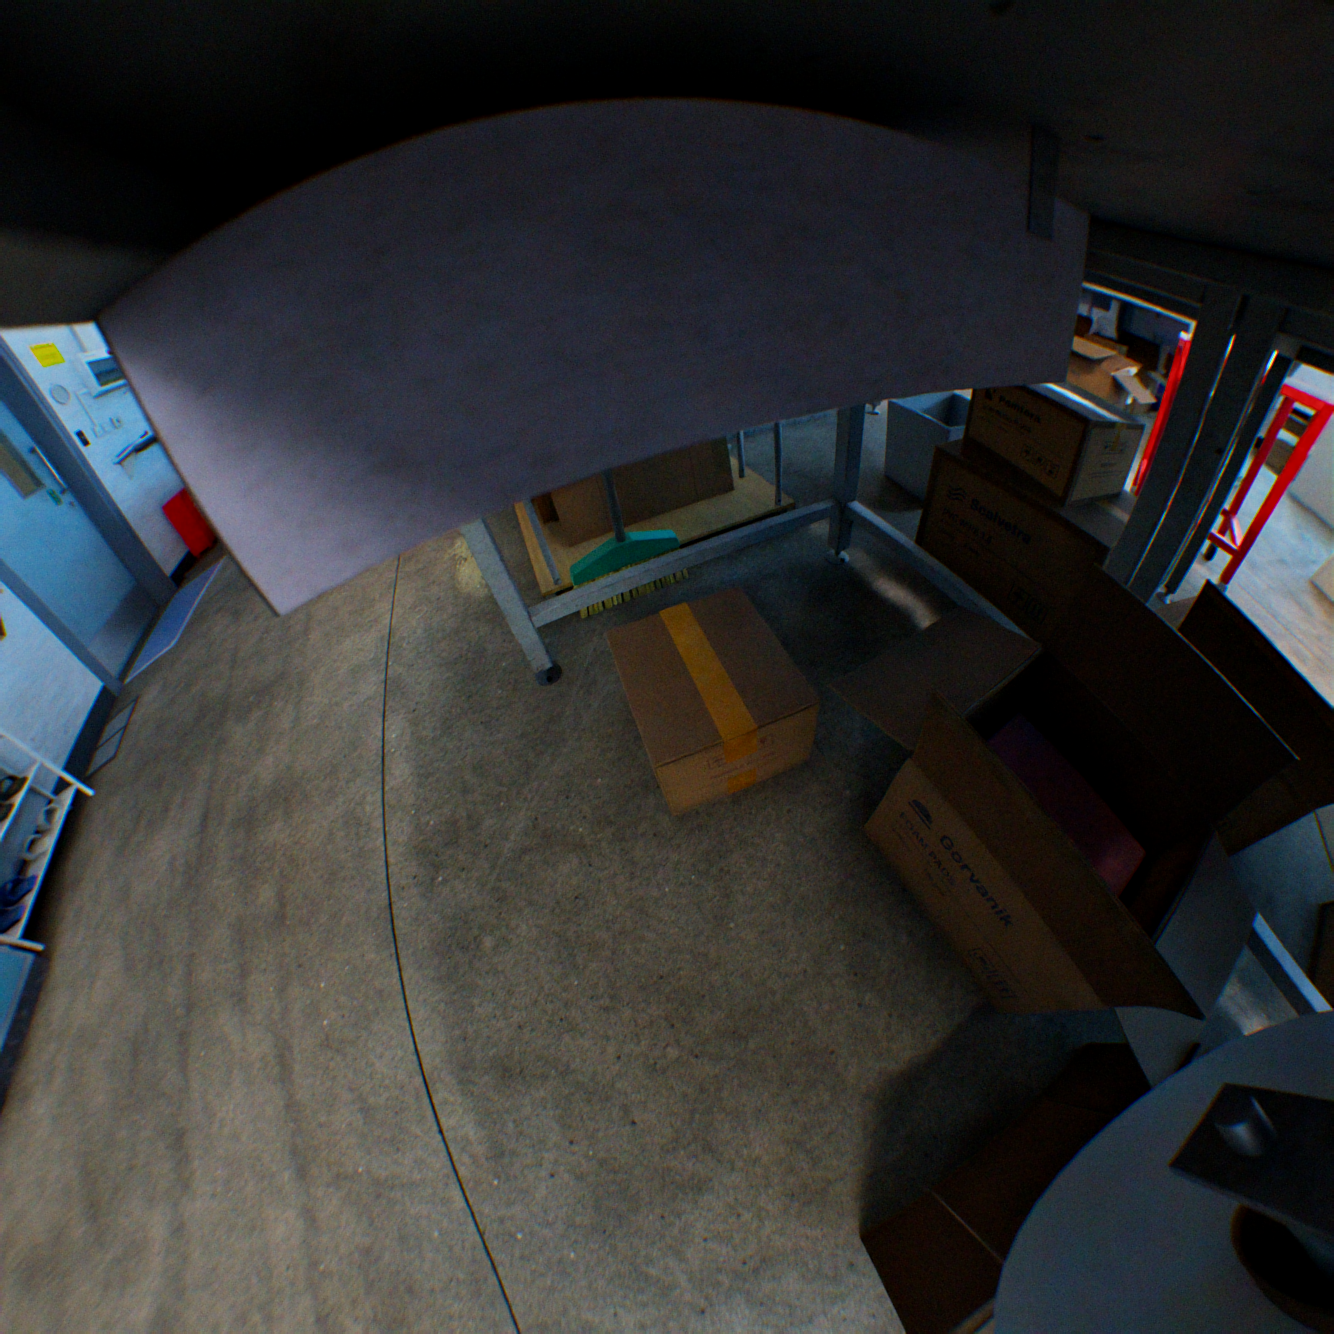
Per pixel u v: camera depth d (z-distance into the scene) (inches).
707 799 27.02
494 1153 13.80
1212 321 6.82
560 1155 13.95
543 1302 7.30
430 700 36.41
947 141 5.22
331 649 43.92
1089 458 21.25
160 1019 15.25
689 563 33.90
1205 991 7.13
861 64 2.74
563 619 40.70
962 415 45.51
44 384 28.93
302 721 37.01
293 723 37.02
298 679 41.49
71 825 29.27
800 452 57.29
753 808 26.69
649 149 3.25
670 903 23.50
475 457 5.29
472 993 20.58
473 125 2.41
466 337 4.23
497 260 3.73
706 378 5.77
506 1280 8.05
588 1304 7.37
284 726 36.93
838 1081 15.49
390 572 52.54
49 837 23.02
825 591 38.40
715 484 46.02
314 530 4.85
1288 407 15.90
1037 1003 12.49
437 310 3.86
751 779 27.08
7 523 26.93
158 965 18.61
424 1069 17.13
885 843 22.35
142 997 16.07
